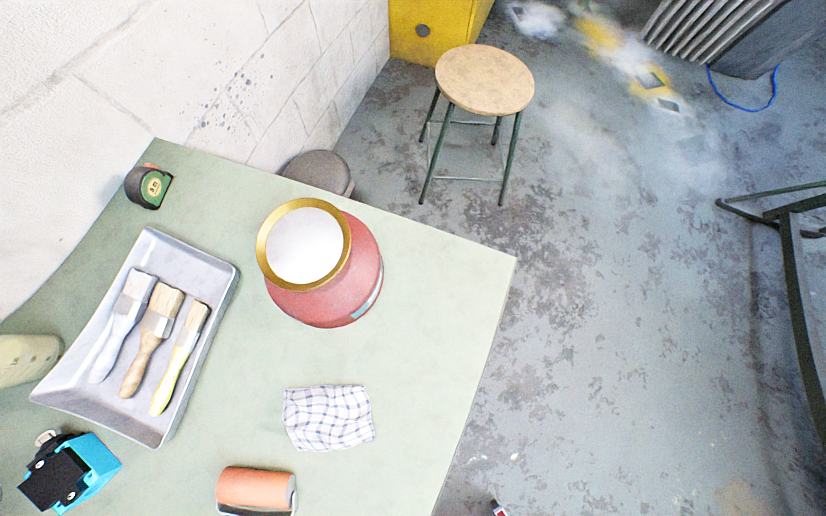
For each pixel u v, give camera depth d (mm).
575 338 1307
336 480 407
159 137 598
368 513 393
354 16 1189
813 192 1621
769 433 1194
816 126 1788
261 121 939
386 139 1574
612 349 1294
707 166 1649
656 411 1209
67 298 465
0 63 383
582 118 1687
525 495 1101
